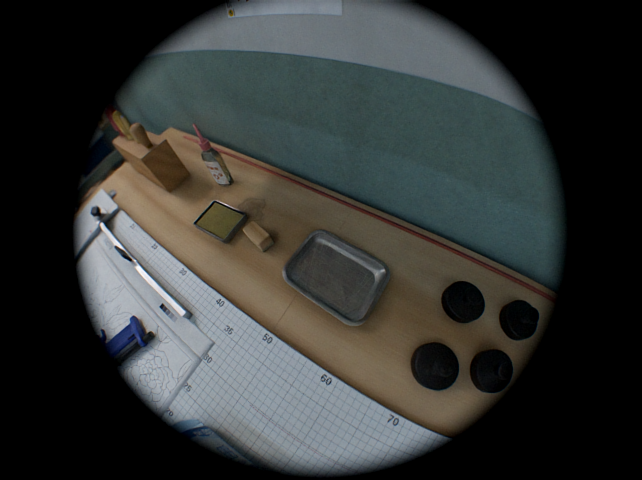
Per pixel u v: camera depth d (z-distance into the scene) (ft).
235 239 1.381
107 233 1.321
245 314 1.071
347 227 1.380
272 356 0.961
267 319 1.108
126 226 1.424
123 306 1.108
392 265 1.227
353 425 0.797
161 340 1.008
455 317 1.009
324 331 1.063
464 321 0.997
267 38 0.935
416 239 1.306
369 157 1.190
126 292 1.154
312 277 1.208
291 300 1.155
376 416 0.809
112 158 2.076
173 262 1.248
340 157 1.309
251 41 0.987
